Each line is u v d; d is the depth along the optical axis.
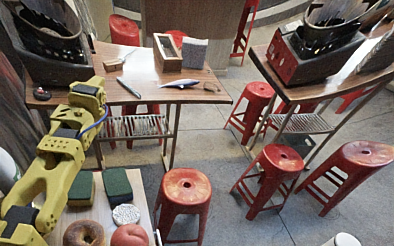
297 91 1.240
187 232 1.559
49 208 0.223
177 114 1.320
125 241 0.419
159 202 1.509
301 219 1.727
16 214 0.214
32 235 0.204
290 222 1.699
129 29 2.102
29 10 0.993
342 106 2.584
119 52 1.264
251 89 1.809
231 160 1.993
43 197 0.541
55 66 0.950
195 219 1.623
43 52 0.939
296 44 1.238
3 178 0.425
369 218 1.814
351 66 1.341
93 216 0.528
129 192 0.536
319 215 1.765
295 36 1.252
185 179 1.181
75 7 1.921
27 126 1.973
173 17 2.375
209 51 2.640
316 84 1.279
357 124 2.520
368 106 2.674
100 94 0.304
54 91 0.997
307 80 1.255
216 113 2.372
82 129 0.282
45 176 0.243
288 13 3.720
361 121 2.544
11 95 2.046
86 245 0.463
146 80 1.135
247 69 3.072
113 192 0.530
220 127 2.239
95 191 0.566
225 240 1.556
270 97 1.776
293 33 1.268
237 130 2.246
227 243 1.545
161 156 1.926
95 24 2.565
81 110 0.291
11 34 0.947
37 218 0.216
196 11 2.396
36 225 0.217
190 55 1.220
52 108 0.962
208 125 2.235
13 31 0.958
